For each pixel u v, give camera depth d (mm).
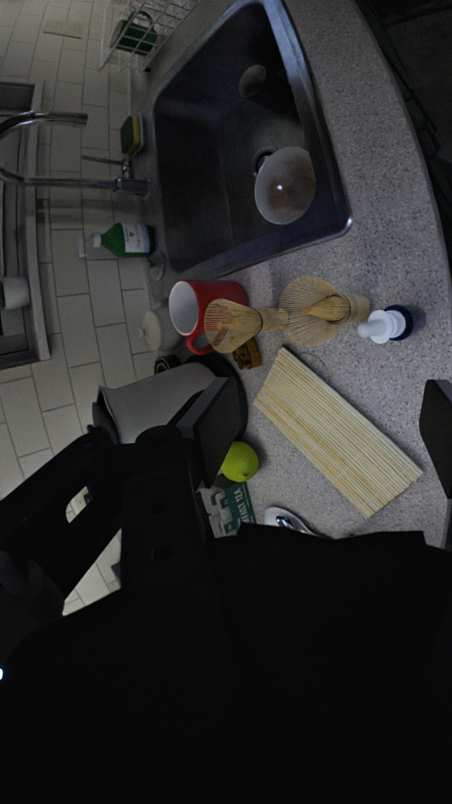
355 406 357
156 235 599
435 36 598
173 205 584
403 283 282
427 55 664
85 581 549
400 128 231
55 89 453
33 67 397
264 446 494
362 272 313
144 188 568
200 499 614
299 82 286
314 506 440
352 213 302
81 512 72
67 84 470
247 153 593
